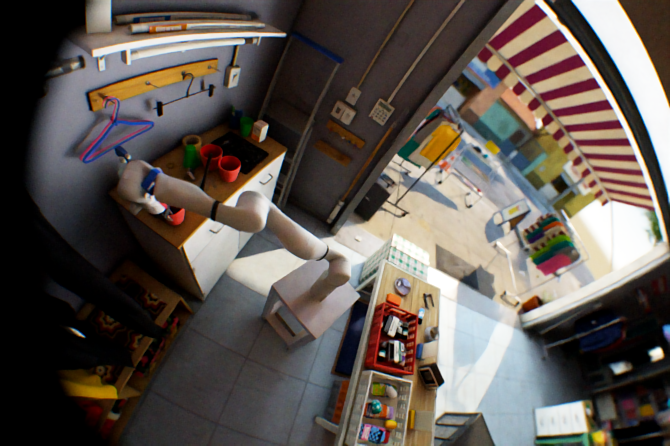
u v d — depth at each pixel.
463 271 3.066
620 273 2.147
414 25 1.015
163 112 0.625
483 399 1.866
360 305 1.836
